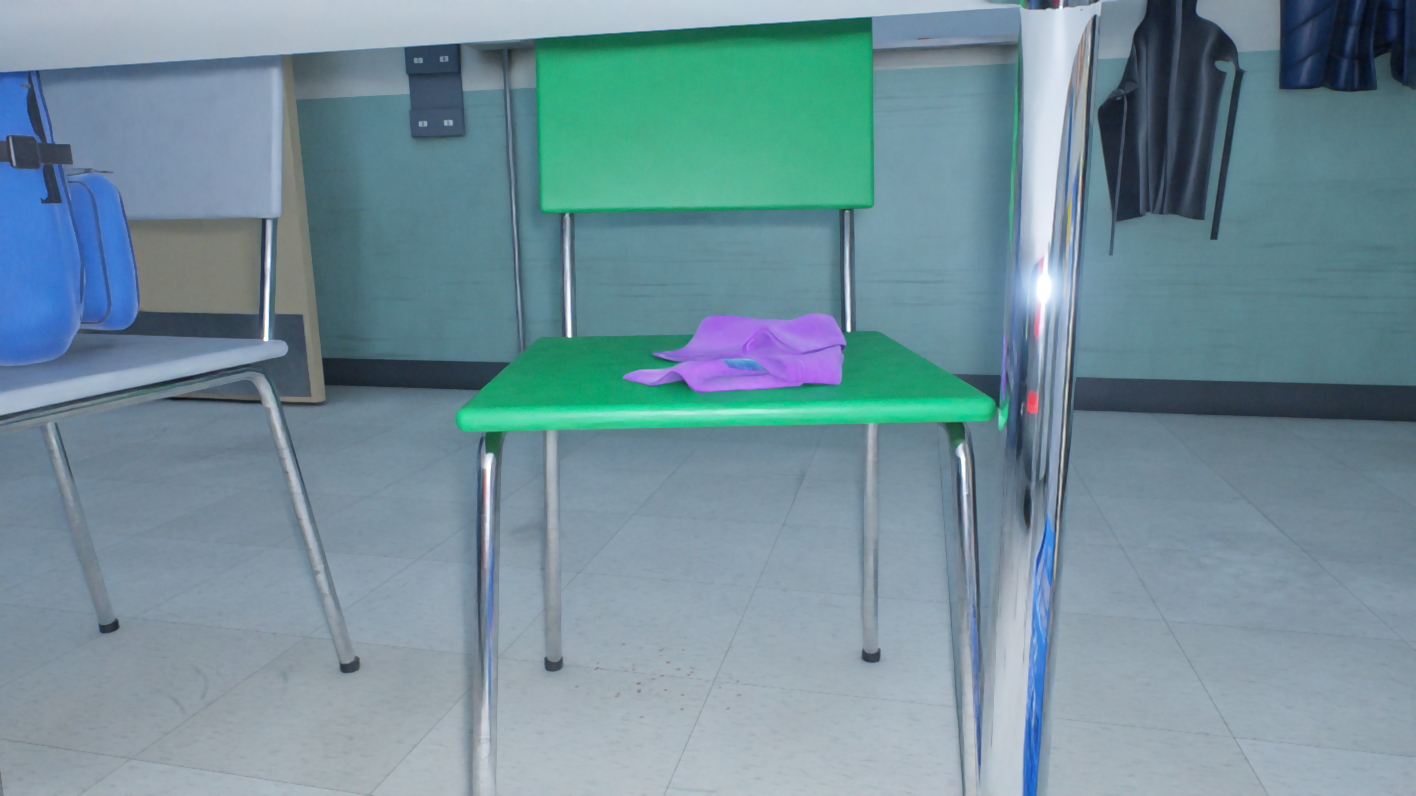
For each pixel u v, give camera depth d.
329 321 3.233
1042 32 0.457
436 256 3.085
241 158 1.080
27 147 0.870
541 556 1.604
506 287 3.047
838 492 1.942
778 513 1.813
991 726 0.542
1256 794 0.928
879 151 2.681
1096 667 1.189
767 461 2.191
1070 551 1.590
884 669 1.192
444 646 1.274
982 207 2.644
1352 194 2.420
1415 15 2.157
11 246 0.871
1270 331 2.532
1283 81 2.311
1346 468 2.061
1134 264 2.579
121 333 3.039
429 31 0.577
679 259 2.888
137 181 1.130
